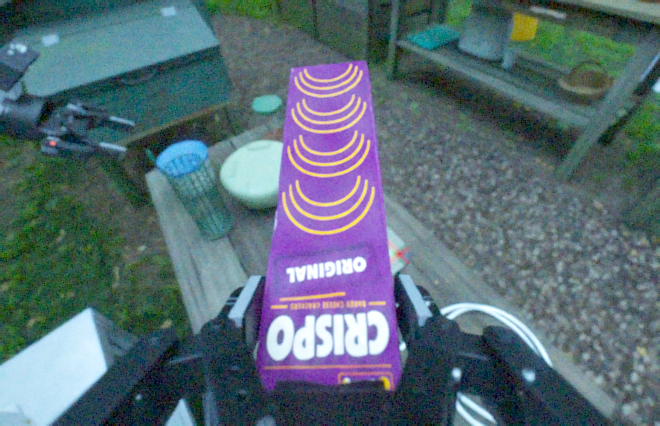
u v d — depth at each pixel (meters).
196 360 0.101
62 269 1.443
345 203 0.166
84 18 1.128
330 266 0.147
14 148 2.141
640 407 0.975
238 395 0.074
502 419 0.093
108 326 0.779
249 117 2.249
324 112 0.211
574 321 1.163
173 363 0.098
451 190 1.652
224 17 3.836
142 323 1.229
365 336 0.128
